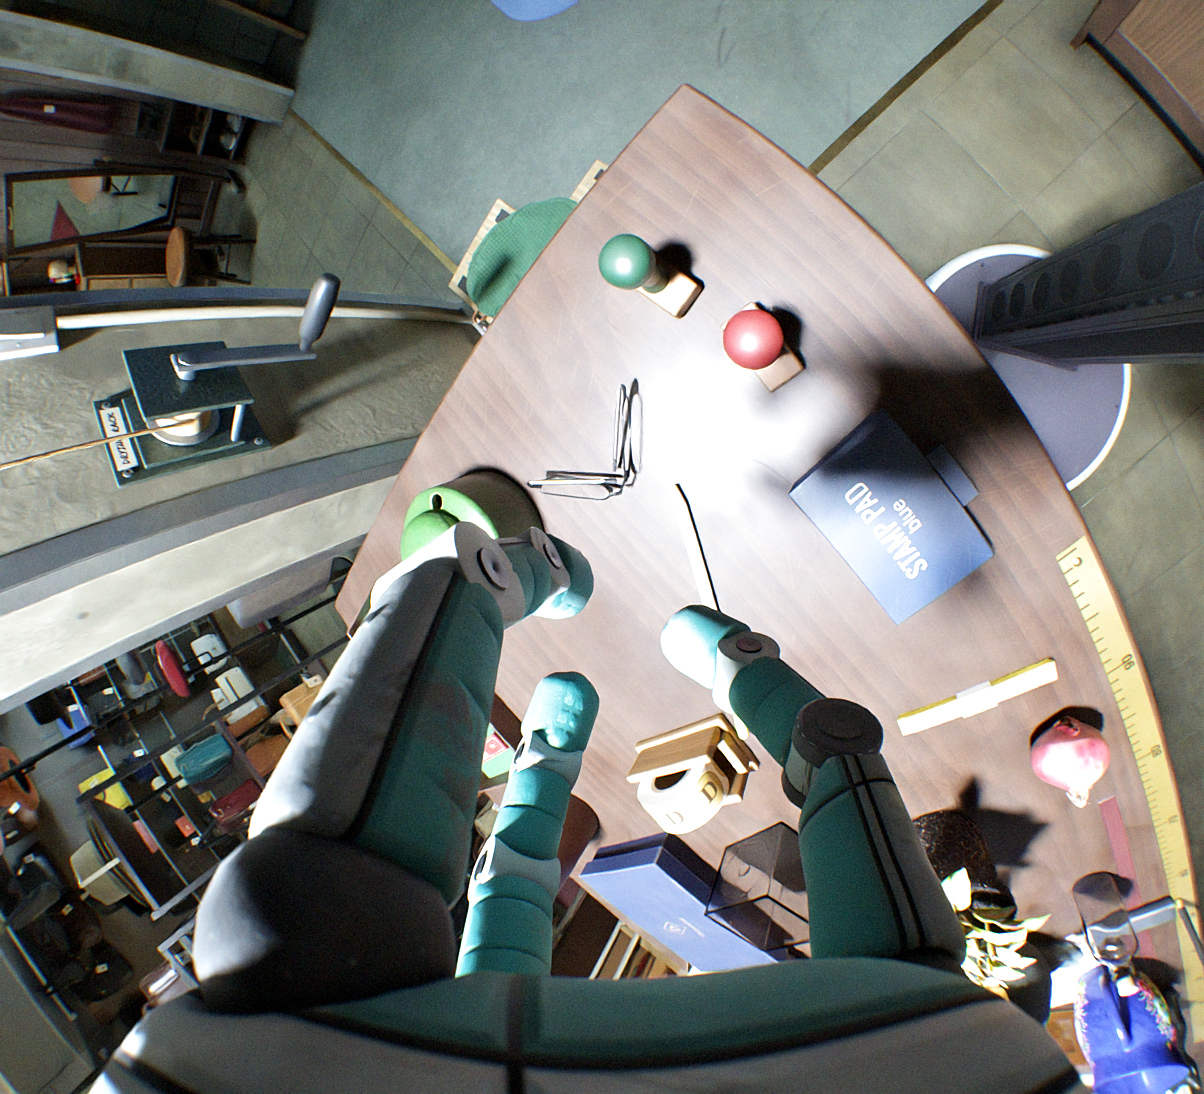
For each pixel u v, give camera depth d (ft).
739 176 0.651
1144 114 1.151
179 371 0.961
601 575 1.066
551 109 3.292
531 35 3.031
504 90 3.385
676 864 1.174
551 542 0.292
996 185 2.011
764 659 0.270
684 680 1.053
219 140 5.053
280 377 1.570
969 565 0.635
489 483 1.043
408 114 3.923
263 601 4.667
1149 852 0.532
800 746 0.201
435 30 3.365
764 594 0.895
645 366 0.860
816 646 0.873
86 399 0.918
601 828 1.418
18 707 4.846
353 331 2.066
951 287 1.972
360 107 4.160
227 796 3.405
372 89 3.991
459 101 3.619
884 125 2.232
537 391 0.988
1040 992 0.568
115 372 1.032
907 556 0.688
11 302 0.777
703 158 0.664
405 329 2.400
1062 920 0.690
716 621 0.317
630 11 2.600
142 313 1.156
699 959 1.252
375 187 4.466
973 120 1.888
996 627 0.675
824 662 0.874
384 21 3.542
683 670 0.328
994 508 0.628
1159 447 1.914
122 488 0.915
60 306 0.932
